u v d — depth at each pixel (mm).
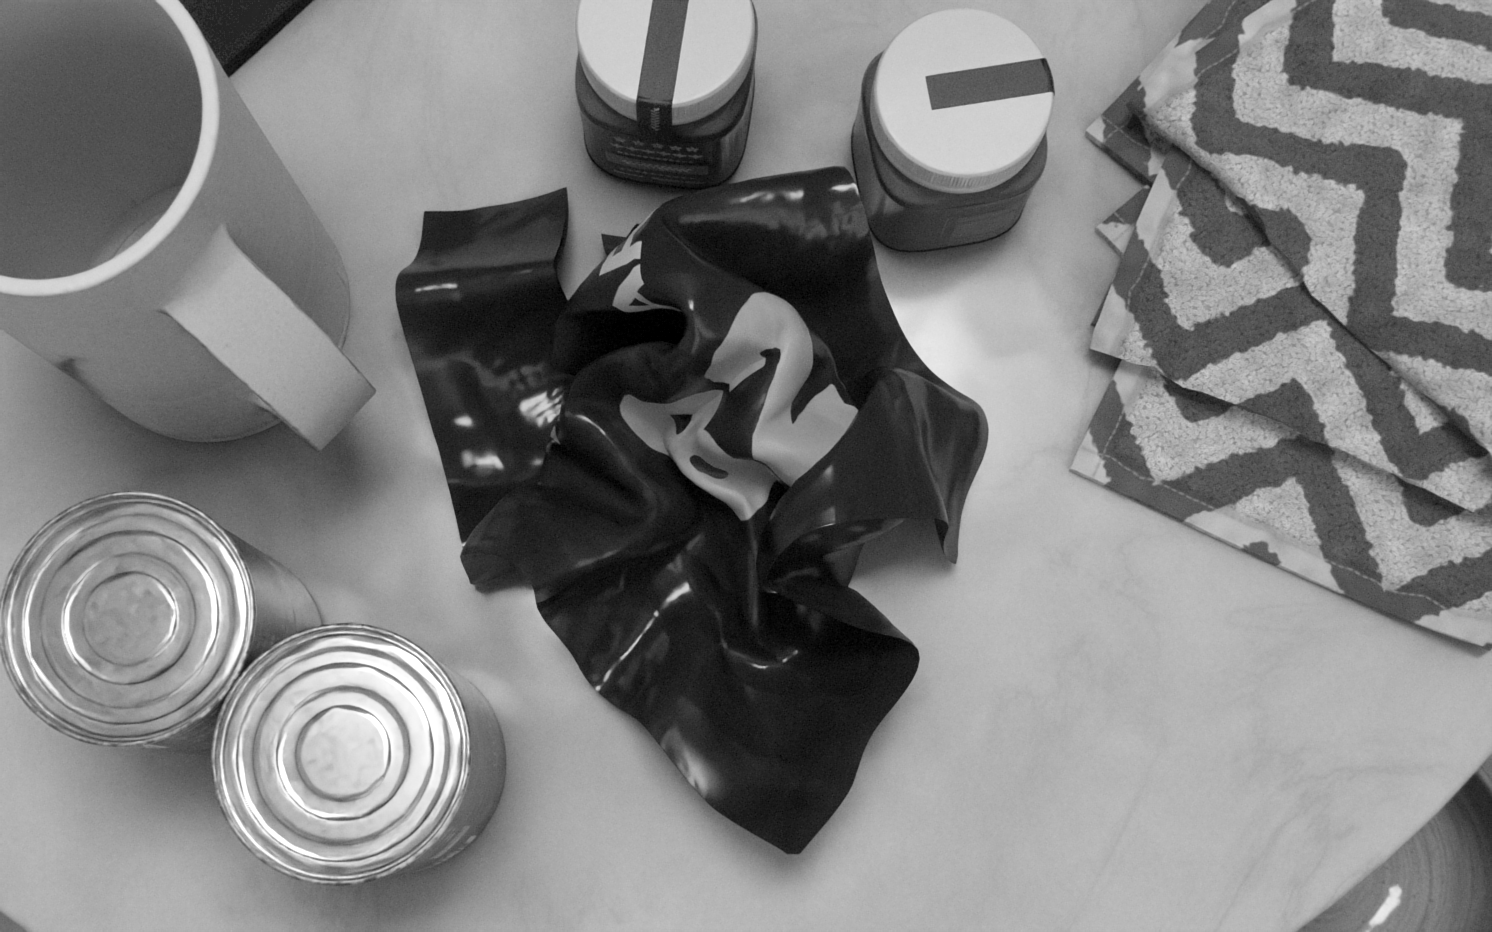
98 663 558
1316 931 914
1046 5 709
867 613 627
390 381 682
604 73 617
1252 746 660
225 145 508
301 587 653
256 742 553
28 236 622
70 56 568
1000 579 670
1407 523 665
